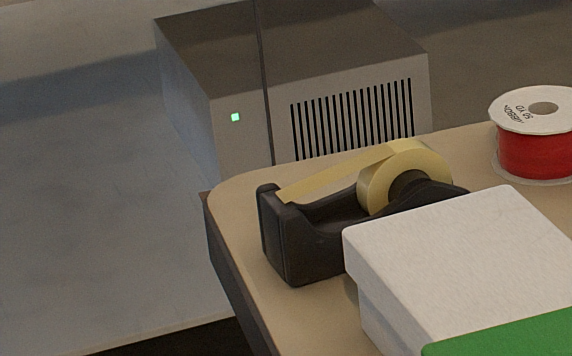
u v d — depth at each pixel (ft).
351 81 7.390
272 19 7.948
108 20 9.449
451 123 8.001
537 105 4.192
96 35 9.256
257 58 7.534
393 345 3.373
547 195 4.052
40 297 6.756
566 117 4.099
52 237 7.202
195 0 9.657
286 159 7.413
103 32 9.290
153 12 9.522
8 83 8.724
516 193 3.561
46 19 9.515
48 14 9.584
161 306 6.642
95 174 7.721
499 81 8.407
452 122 8.010
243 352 7.716
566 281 3.228
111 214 7.361
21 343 6.454
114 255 7.031
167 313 6.593
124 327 6.517
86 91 8.576
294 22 7.898
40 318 6.611
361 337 3.532
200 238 7.122
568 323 2.855
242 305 3.810
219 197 4.138
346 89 7.396
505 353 2.783
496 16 9.186
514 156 4.111
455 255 3.340
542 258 3.311
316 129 7.412
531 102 4.188
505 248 3.354
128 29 9.310
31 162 7.870
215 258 4.087
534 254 3.327
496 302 3.173
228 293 3.991
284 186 4.170
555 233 3.398
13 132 8.180
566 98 4.198
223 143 7.258
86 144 8.013
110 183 7.631
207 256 6.981
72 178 7.697
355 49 7.565
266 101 5.859
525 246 3.357
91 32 9.300
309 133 7.406
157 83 8.618
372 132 7.532
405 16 9.259
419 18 9.221
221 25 7.915
